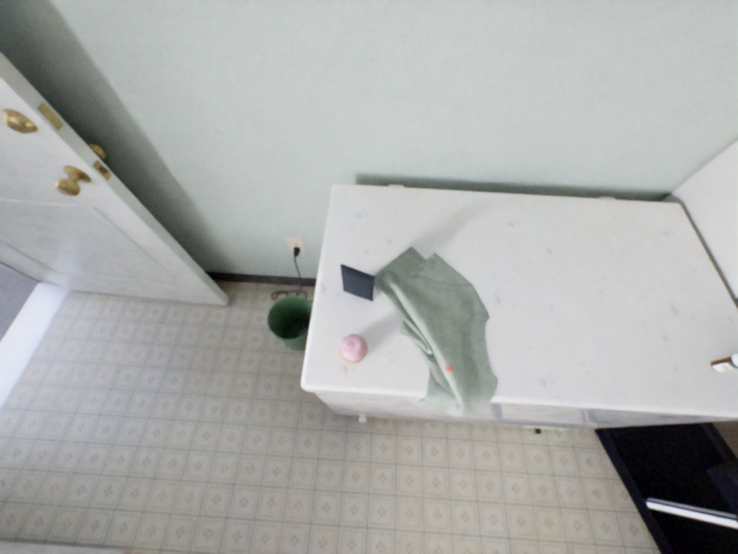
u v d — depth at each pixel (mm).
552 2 583
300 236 1314
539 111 770
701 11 581
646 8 582
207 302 1638
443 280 764
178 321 1616
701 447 1287
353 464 1325
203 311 1644
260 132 873
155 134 900
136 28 663
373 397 755
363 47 668
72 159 797
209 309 1650
